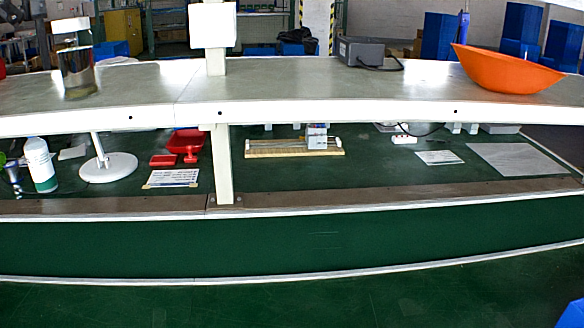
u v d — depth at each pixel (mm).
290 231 834
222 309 620
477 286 666
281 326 591
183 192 978
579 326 490
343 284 683
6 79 840
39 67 6522
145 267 706
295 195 953
